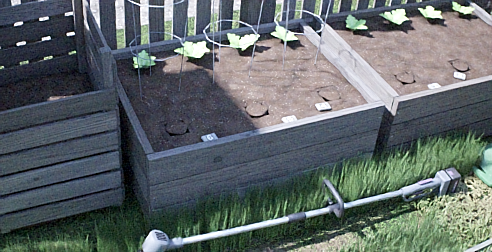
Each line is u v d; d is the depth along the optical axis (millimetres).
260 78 2908
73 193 2567
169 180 2487
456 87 2914
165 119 2626
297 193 2773
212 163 2529
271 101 2771
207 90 2806
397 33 3333
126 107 2614
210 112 2682
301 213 2611
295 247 2676
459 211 2898
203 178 2561
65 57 2862
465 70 3098
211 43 3109
